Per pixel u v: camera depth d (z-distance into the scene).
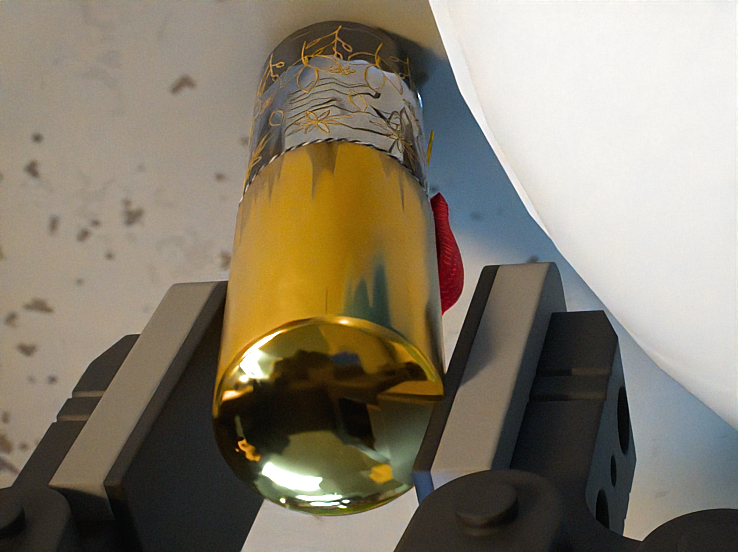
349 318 0.160
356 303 0.162
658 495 0.264
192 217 0.238
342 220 0.176
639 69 0.072
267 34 0.228
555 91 0.076
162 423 0.170
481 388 0.165
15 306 0.242
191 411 0.177
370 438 0.163
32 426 0.251
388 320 0.162
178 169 0.235
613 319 0.250
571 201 0.080
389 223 0.179
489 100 0.081
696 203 0.075
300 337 0.160
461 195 0.240
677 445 0.260
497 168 0.238
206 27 0.227
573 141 0.077
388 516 0.262
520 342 0.171
